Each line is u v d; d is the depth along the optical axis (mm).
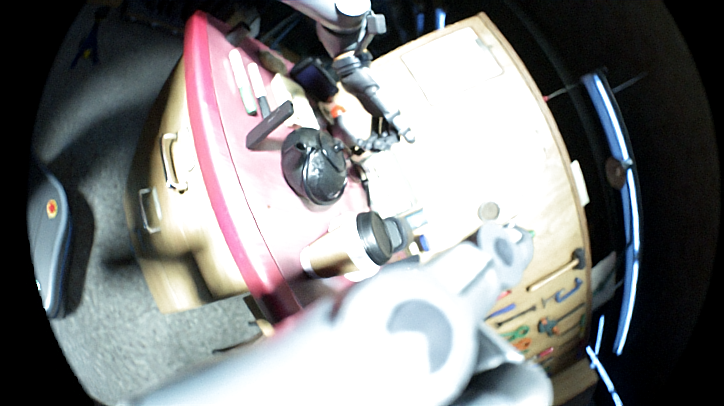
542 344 660
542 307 657
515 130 625
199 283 287
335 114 627
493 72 609
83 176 263
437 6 2346
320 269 241
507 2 1426
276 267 216
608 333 1412
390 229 457
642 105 625
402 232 459
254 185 239
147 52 616
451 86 656
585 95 1367
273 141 312
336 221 343
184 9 850
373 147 347
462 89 649
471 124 660
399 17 2755
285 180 303
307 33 2370
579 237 590
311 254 246
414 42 668
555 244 624
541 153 606
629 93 731
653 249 768
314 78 497
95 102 299
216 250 255
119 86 447
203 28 210
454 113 673
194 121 197
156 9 554
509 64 593
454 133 679
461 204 704
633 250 682
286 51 2193
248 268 196
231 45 278
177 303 346
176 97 256
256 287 197
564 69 1398
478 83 632
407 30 2902
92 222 290
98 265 271
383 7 2409
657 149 592
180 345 469
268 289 195
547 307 648
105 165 391
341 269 234
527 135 613
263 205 240
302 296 229
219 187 195
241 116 259
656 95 407
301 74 474
